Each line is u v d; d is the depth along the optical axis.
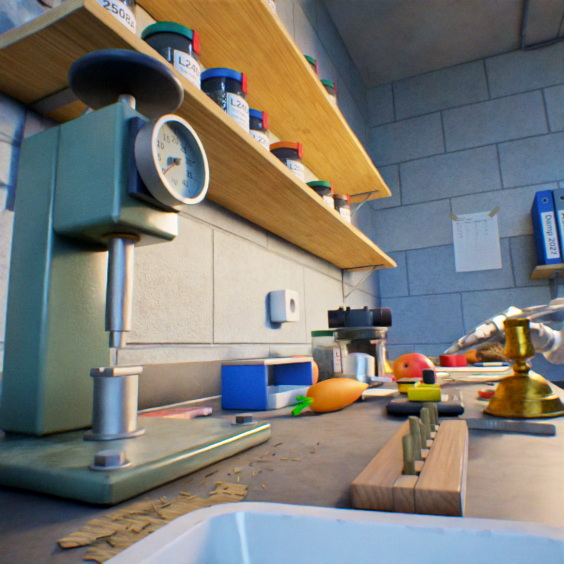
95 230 0.369
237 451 0.352
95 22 0.411
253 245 1.070
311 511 0.144
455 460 0.239
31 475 0.260
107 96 0.415
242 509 0.147
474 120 2.271
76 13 0.399
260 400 0.623
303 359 0.742
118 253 0.381
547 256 1.776
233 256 0.977
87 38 0.432
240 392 0.640
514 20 2.021
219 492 0.258
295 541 0.137
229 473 0.292
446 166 2.299
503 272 2.108
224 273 0.935
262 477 0.291
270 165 0.747
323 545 0.134
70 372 0.383
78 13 0.399
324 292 1.520
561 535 0.117
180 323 0.785
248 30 0.840
